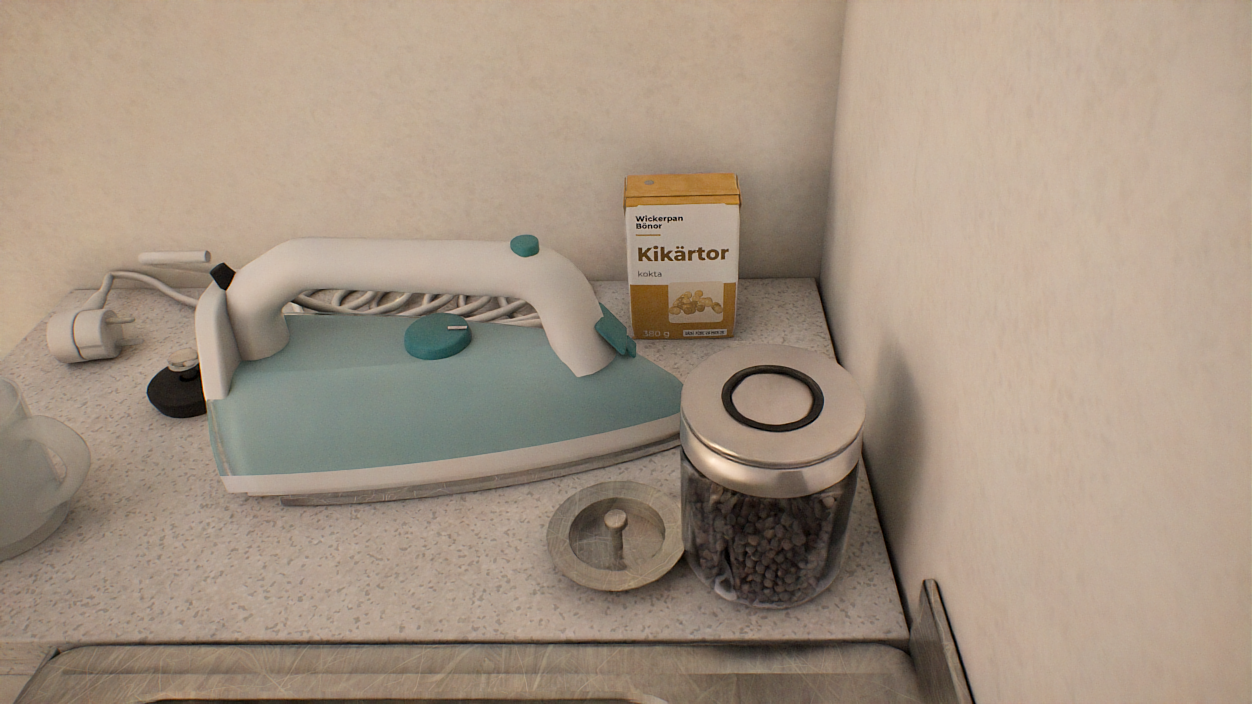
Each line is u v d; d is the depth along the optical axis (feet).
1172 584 0.703
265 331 1.669
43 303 2.451
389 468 1.688
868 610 1.484
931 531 1.361
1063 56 0.883
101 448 1.880
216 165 2.200
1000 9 1.048
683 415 1.395
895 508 1.581
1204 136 0.652
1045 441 0.939
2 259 2.371
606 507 1.664
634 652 1.418
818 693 1.354
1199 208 0.660
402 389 1.642
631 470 1.774
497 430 1.687
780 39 1.992
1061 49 0.887
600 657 1.412
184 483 1.786
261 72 2.061
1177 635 0.697
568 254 2.326
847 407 1.372
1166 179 0.703
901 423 1.531
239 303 1.622
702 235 1.965
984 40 1.102
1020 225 0.998
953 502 1.252
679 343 2.121
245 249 2.338
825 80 2.044
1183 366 0.683
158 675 1.418
